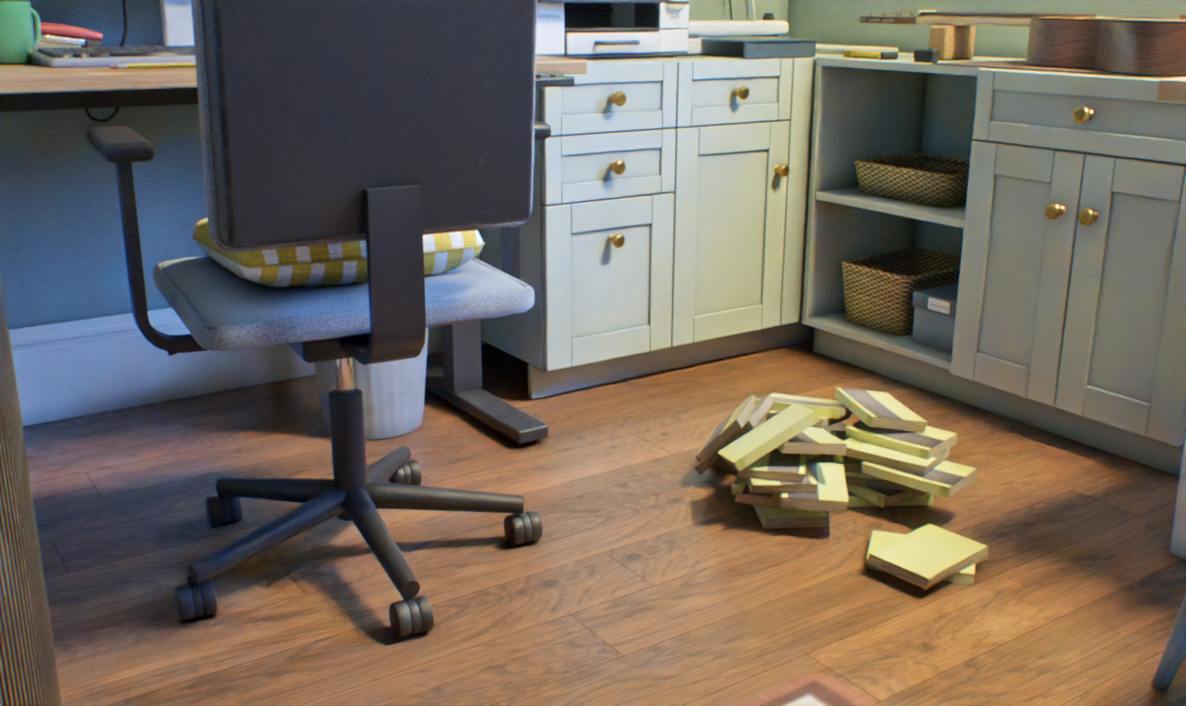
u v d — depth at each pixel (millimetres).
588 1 2428
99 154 2384
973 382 2550
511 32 1468
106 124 2378
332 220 1438
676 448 2308
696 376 2752
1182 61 2027
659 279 2627
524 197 1555
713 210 2679
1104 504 2064
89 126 2361
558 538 1919
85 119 2354
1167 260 2078
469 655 1575
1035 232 2293
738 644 1607
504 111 1500
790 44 2692
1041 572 1816
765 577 1794
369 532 1712
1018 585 1775
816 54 2864
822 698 1475
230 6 1299
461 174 1500
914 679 1526
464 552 1868
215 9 1295
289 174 1394
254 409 2511
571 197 2439
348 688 1498
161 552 1861
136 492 2086
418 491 1837
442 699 1476
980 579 1792
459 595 1734
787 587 1764
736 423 2066
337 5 1355
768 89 2687
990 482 2155
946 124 2904
